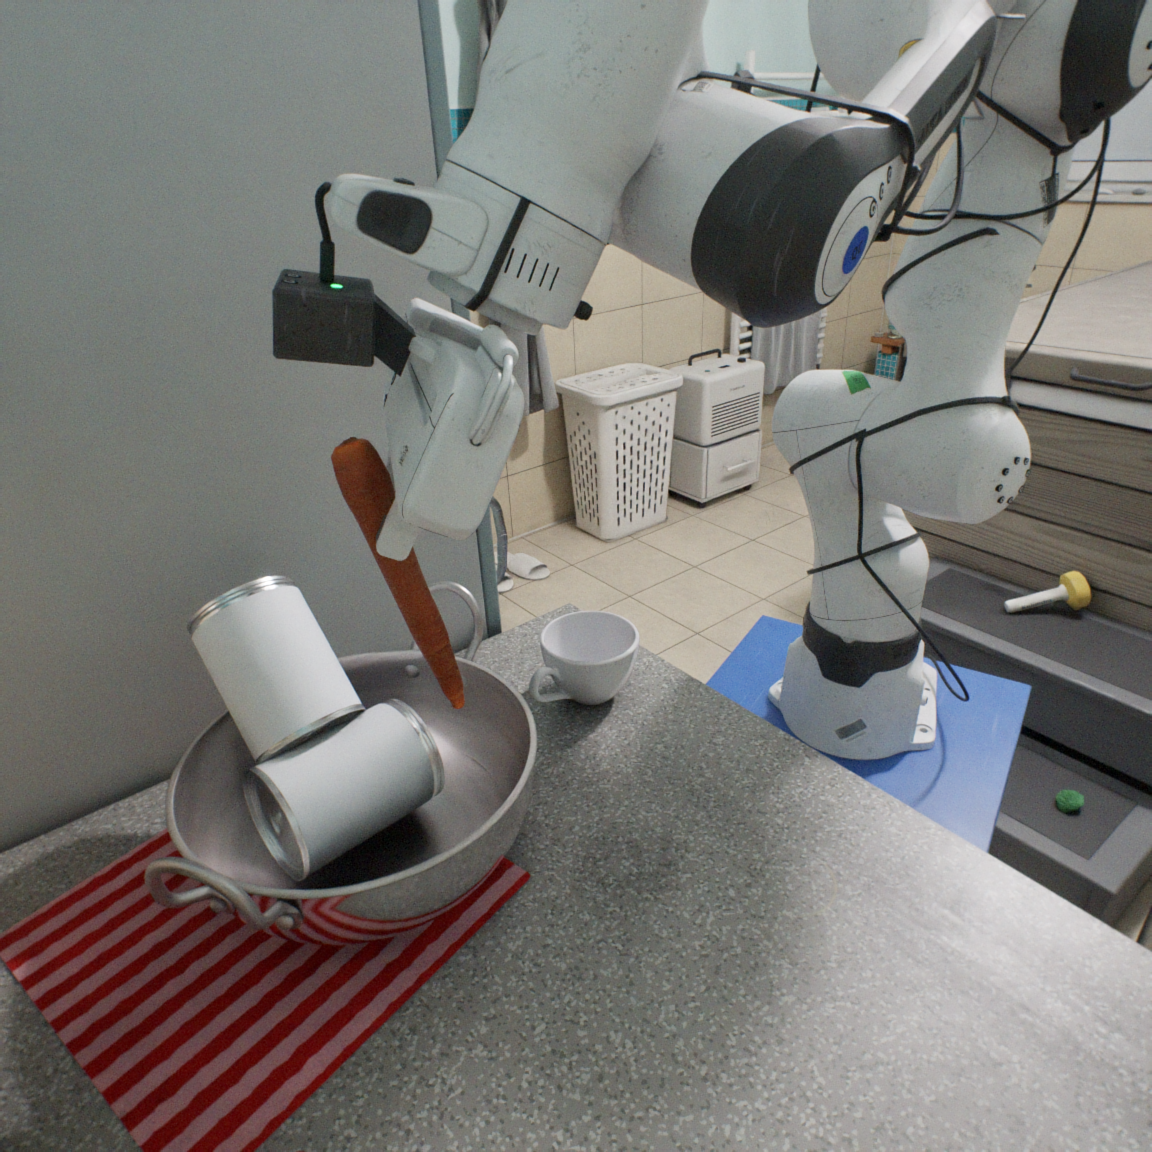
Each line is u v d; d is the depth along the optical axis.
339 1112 0.429
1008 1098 0.421
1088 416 1.654
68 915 0.546
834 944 0.503
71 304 0.518
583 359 2.967
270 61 0.539
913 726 0.875
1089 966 0.483
